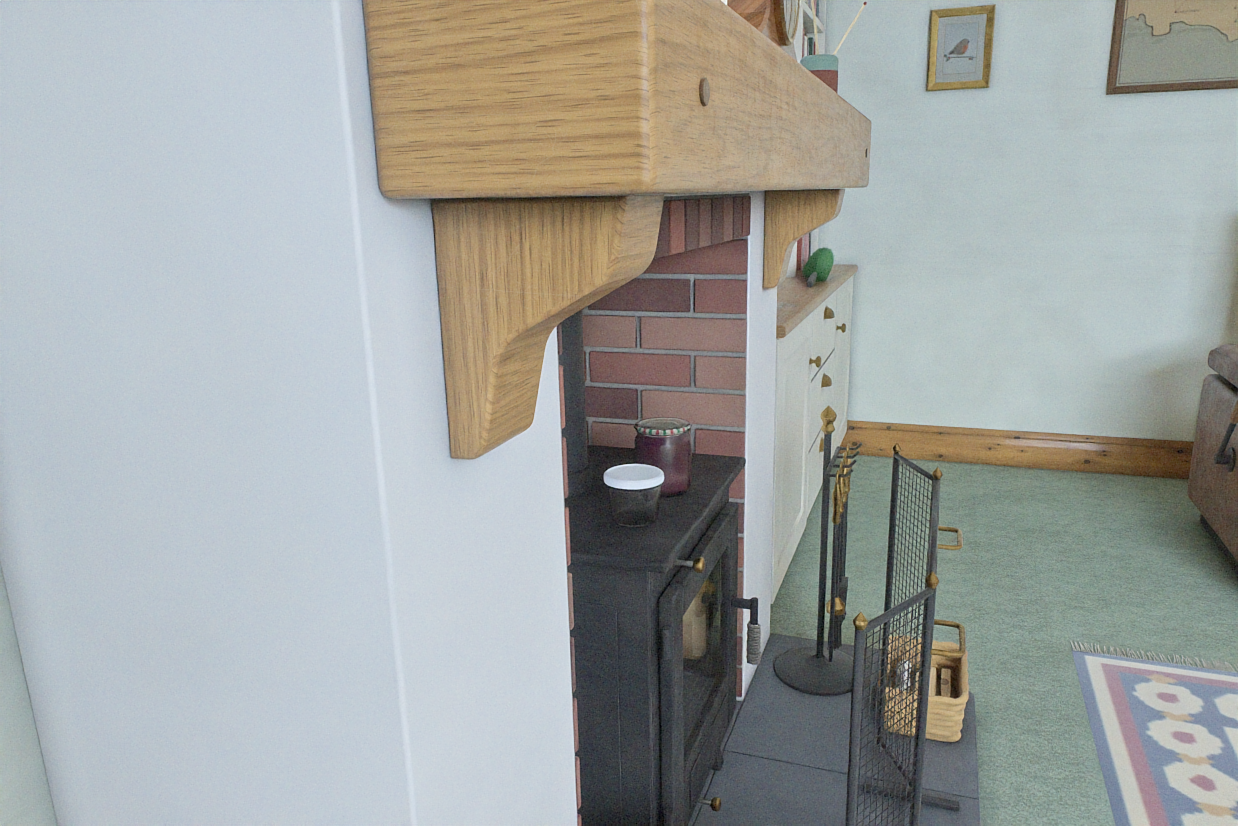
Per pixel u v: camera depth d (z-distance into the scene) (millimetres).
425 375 642
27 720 794
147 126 593
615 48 495
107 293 641
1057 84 3193
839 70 3425
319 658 659
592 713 1221
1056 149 3244
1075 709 1905
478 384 653
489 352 644
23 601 761
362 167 558
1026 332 3430
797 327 2278
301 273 580
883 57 3362
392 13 535
